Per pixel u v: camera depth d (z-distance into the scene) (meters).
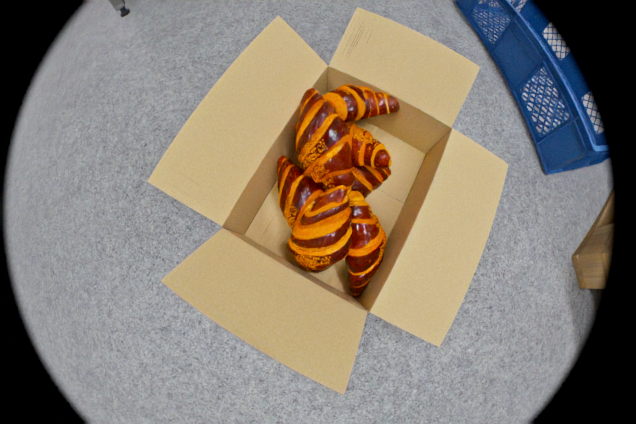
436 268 0.311
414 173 0.452
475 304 0.403
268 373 0.393
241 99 0.316
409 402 0.372
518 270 0.410
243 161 0.334
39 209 0.471
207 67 0.520
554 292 0.394
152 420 0.368
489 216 0.320
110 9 0.636
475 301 0.404
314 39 0.526
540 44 0.330
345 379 0.225
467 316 0.399
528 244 0.419
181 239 0.443
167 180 0.283
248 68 0.312
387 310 0.304
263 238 0.437
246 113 0.324
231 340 0.406
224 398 0.383
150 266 0.435
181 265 0.264
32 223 0.464
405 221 0.374
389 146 0.463
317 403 0.379
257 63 0.317
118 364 0.394
